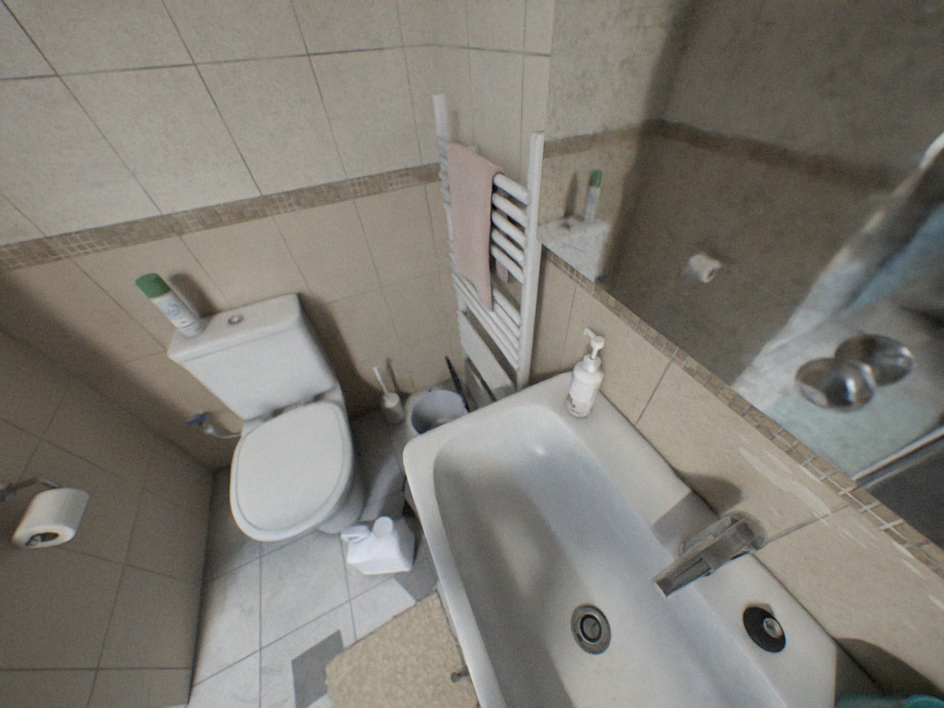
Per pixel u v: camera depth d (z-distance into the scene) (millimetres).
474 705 982
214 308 1093
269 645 1099
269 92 829
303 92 856
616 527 621
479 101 790
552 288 780
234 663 1072
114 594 918
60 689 735
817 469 386
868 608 388
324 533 1334
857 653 418
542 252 766
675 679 510
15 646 691
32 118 697
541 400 724
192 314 989
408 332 1530
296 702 1004
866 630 398
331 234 1108
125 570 972
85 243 855
